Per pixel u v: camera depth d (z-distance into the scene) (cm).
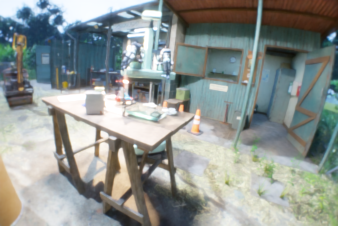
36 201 87.4
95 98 80.3
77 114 78.0
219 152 211.9
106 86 502.6
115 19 457.3
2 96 358.5
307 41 230.8
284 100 392.7
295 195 122.9
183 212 107.3
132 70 141.2
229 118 355.0
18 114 244.6
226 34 319.3
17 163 119.4
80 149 124.6
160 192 127.1
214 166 175.8
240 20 286.1
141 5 311.1
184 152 202.1
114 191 119.9
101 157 166.6
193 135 263.6
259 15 168.3
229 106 350.3
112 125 69.7
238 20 286.5
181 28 349.6
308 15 175.1
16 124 201.9
